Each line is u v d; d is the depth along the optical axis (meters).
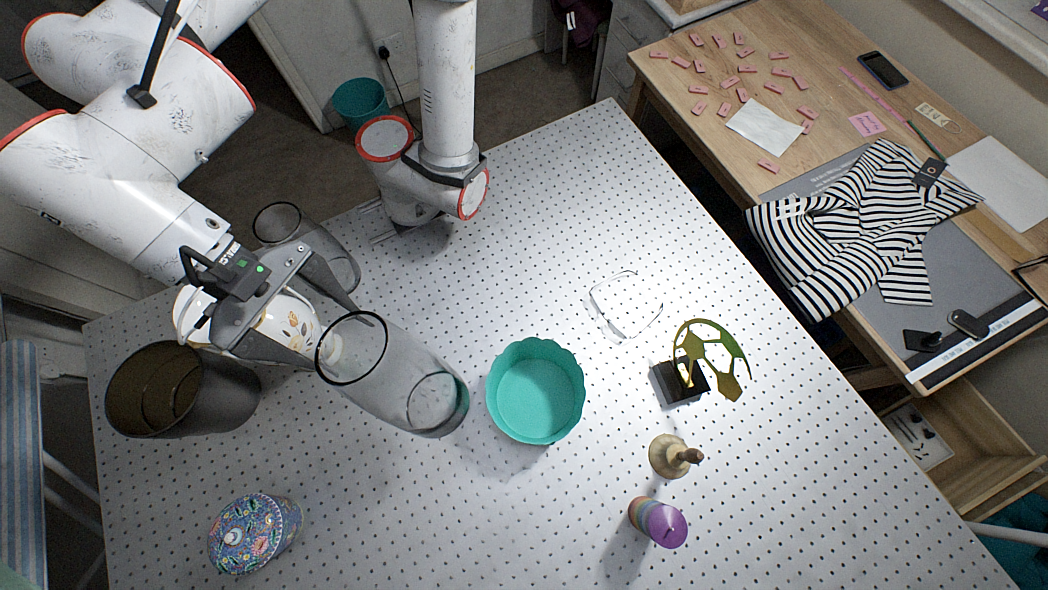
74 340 1.430
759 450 0.785
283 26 1.690
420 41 0.588
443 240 0.981
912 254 0.984
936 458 1.442
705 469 0.775
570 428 0.720
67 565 1.116
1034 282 0.955
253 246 1.930
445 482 0.782
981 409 1.377
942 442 1.452
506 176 1.045
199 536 0.761
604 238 0.969
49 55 0.360
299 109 2.247
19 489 0.738
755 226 1.062
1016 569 1.122
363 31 1.848
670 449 0.740
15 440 0.771
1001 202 1.036
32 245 1.238
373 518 0.763
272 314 0.684
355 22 1.802
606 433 0.805
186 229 0.356
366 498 0.776
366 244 0.984
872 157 1.067
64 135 0.307
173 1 0.302
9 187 0.298
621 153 1.061
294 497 0.781
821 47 1.261
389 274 0.952
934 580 0.699
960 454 1.446
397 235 0.986
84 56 0.351
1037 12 1.015
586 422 0.814
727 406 0.817
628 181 1.027
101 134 0.318
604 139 1.080
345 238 0.992
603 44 1.895
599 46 1.912
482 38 2.146
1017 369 1.327
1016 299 0.941
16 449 0.765
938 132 1.126
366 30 1.851
